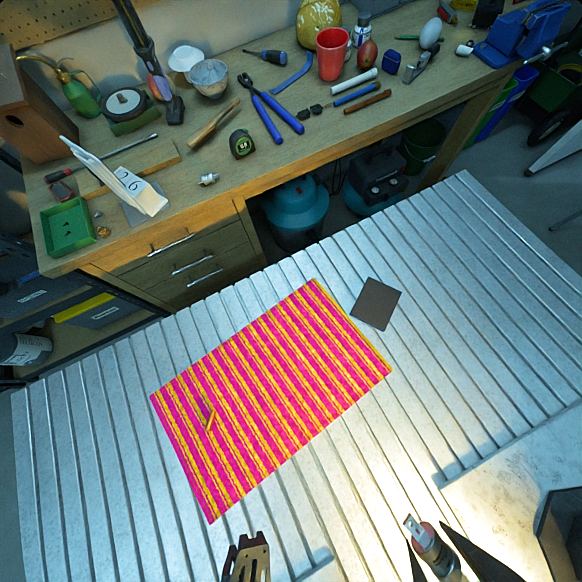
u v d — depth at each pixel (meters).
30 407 0.624
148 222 0.706
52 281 0.960
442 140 1.601
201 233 0.884
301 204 1.234
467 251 0.676
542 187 1.702
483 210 0.714
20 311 1.010
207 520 0.512
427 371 0.582
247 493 0.523
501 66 0.805
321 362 0.602
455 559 0.225
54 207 0.718
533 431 0.519
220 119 0.788
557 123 1.706
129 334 1.555
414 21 0.926
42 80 0.814
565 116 1.628
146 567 0.499
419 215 0.724
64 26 0.730
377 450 0.536
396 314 0.632
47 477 0.564
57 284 0.983
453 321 0.616
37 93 0.726
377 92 0.819
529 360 0.575
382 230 0.716
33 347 1.355
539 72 1.561
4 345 1.274
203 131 0.763
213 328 0.653
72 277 0.946
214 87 0.803
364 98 0.814
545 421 0.529
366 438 0.545
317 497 0.515
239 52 0.942
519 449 0.510
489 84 0.913
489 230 0.702
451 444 0.530
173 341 0.648
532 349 0.582
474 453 0.522
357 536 0.490
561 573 0.440
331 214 1.747
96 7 0.727
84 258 0.694
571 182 1.698
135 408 0.599
